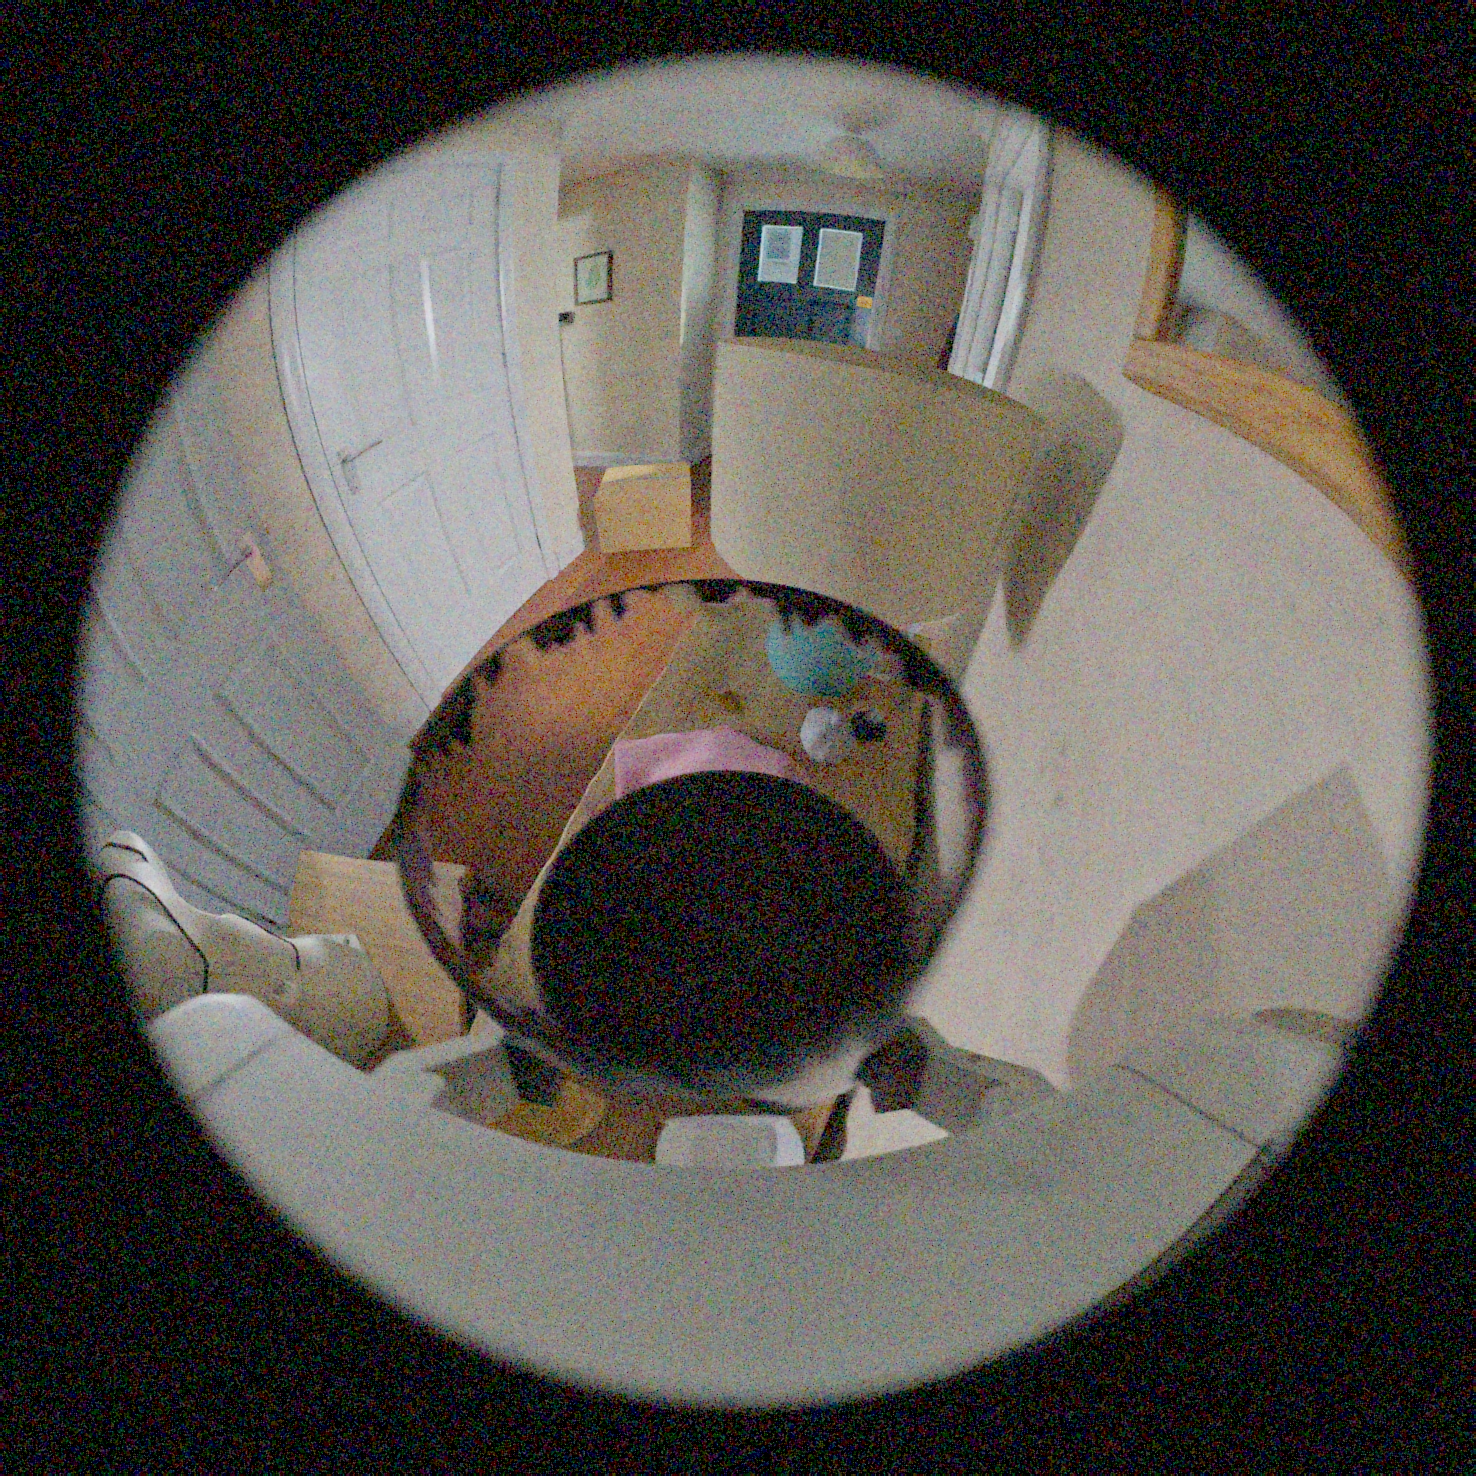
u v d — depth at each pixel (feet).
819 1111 0.804
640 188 3.016
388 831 3.558
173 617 0.750
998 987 0.550
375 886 1.318
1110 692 0.515
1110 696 0.514
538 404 4.132
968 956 0.699
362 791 3.133
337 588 2.657
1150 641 0.424
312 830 2.536
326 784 2.662
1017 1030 0.442
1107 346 0.446
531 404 4.022
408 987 1.114
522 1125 0.634
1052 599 0.787
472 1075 0.169
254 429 0.964
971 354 3.189
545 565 5.855
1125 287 0.279
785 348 0.963
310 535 2.109
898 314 5.517
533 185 1.341
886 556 0.822
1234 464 0.203
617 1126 0.738
